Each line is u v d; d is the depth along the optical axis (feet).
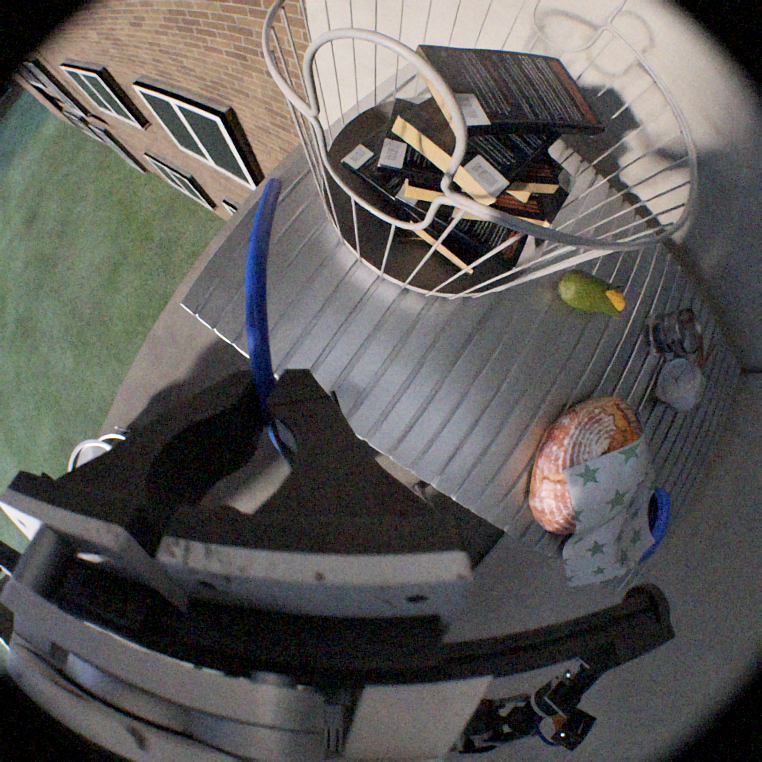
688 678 0.973
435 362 1.560
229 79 4.556
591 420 1.396
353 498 0.185
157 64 4.570
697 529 1.822
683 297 1.690
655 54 0.751
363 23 1.687
